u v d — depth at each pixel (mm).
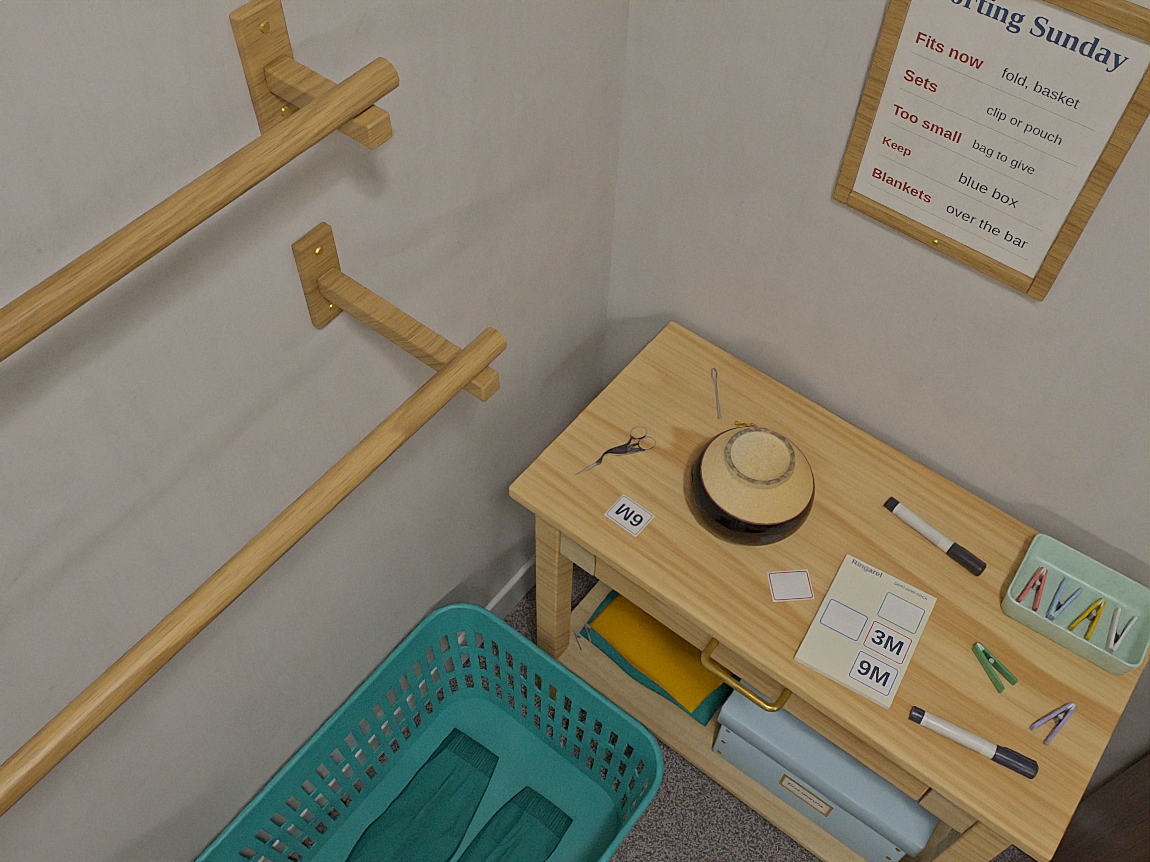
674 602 1192
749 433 1200
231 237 844
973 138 985
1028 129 945
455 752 1737
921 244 1114
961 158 1007
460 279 1168
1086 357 1076
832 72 1045
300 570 1219
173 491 953
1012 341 1122
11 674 905
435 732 1764
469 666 1837
